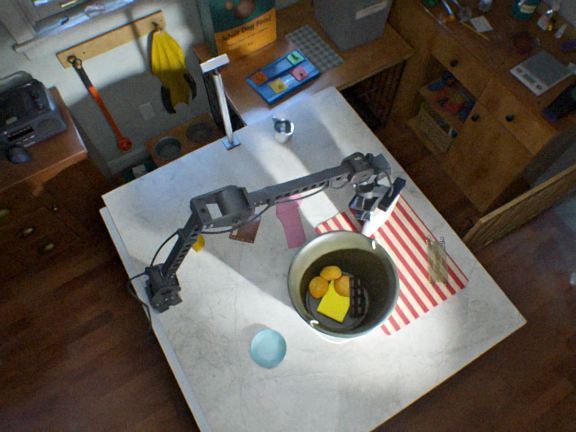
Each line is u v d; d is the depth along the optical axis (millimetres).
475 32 1892
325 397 1327
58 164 1736
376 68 2061
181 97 2336
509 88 1762
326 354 1381
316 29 2172
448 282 1474
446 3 1953
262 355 1378
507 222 1987
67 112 1836
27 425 2004
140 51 2010
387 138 2671
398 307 1440
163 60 2072
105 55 1928
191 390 1342
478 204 2349
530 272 2301
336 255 1397
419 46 2171
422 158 2608
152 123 2431
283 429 1291
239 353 1385
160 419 2014
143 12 1844
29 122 1667
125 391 2067
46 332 2188
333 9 2062
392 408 1312
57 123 1738
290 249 1533
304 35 2152
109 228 1576
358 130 1746
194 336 1409
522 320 1420
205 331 1415
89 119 2168
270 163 1684
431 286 1469
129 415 2022
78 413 2026
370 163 1279
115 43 1885
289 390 1337
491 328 1410
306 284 1434
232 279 1489
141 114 2332
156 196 1627
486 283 1475
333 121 1766
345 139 1728
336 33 2063
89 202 2055
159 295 1314
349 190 1631
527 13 1886
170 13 1934
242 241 1546
